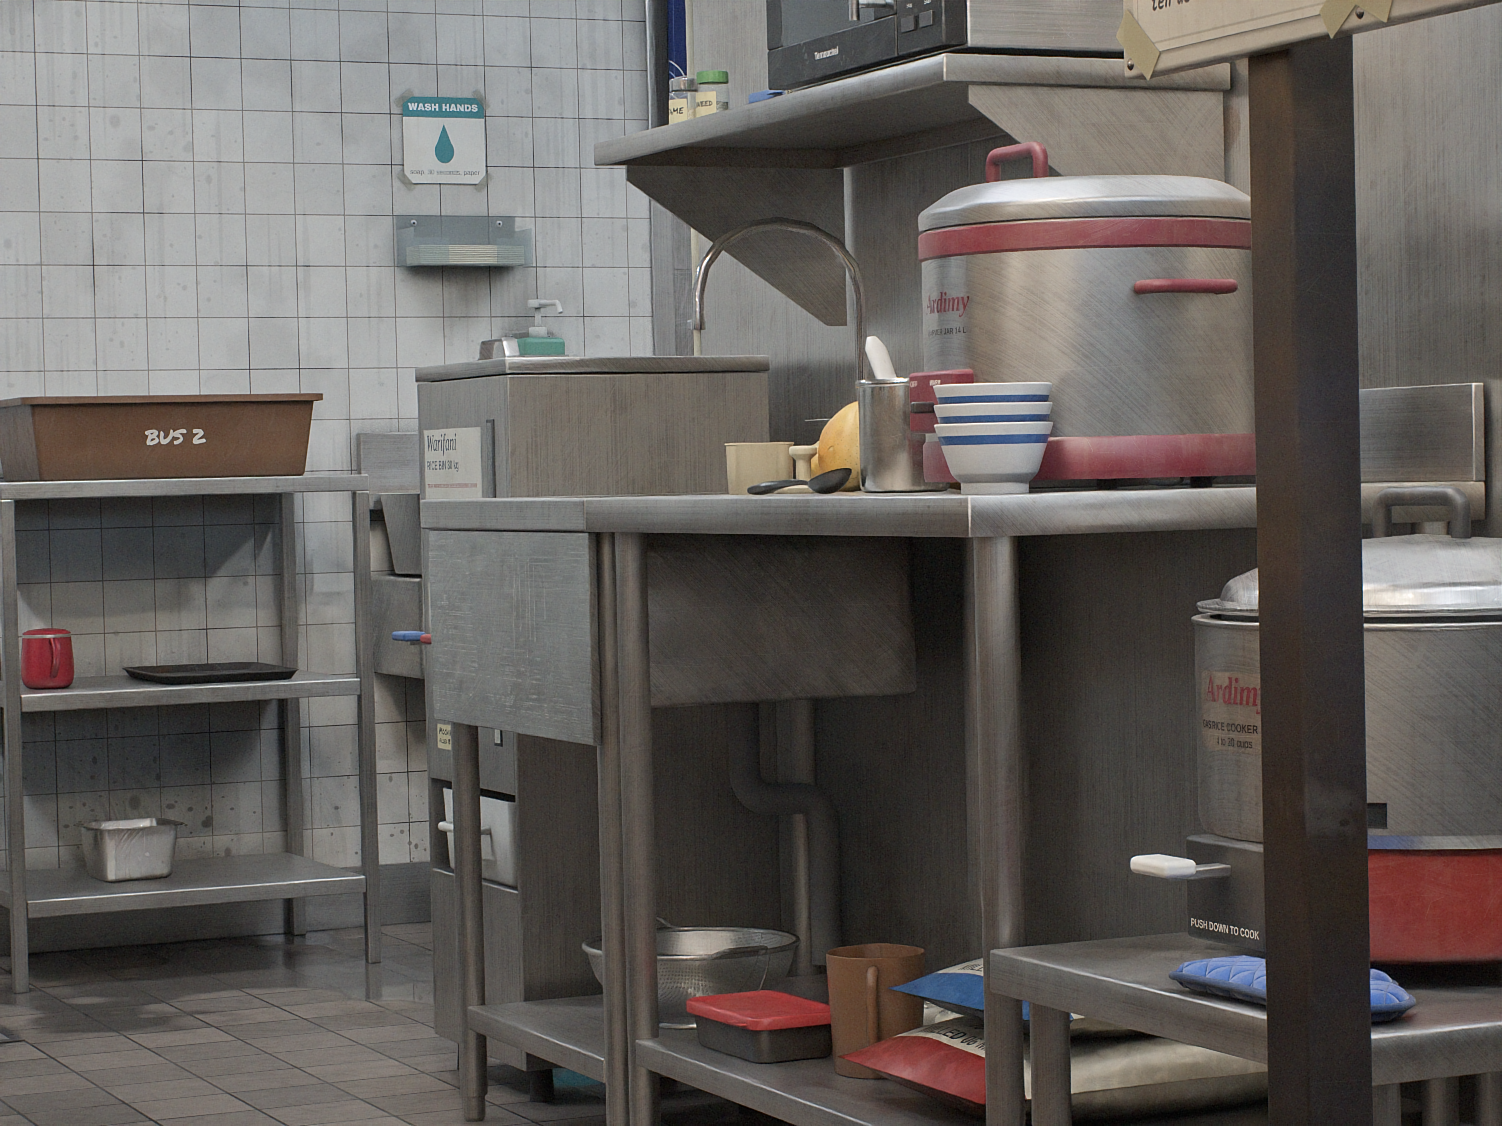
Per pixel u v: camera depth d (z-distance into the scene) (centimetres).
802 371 496.1
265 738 665.8
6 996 593.1
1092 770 424.7
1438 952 291.3
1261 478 150.0
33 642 608.9
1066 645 429.5
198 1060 522.3
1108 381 339.0
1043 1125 321.3
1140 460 339.1
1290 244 147.4
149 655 655.8
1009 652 328.4
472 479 487.6
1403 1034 271.6
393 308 675.4
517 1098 483.9
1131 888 417.1
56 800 648.7
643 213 697.7
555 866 478.0
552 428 476.8
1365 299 368.6
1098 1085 345.6
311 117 667.7
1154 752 411.2
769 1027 389.6
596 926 480.8
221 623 661.7
